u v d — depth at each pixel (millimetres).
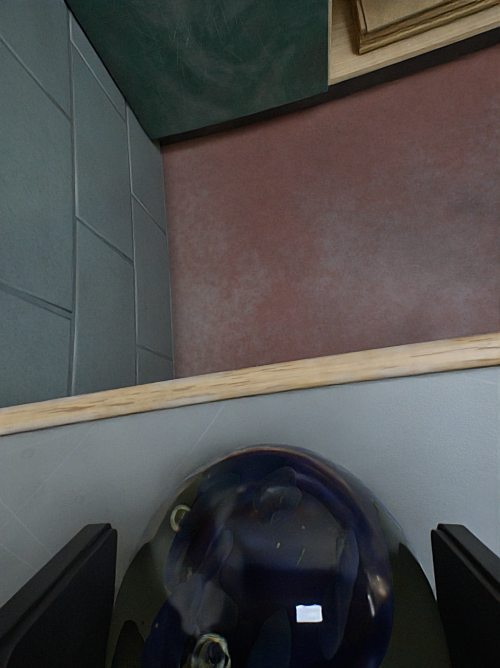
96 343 780
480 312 1017
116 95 1099
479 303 1024
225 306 1169
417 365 135
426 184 1143
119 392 155
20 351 595
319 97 1274
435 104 1206
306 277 1141
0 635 63
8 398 563
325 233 1168
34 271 650
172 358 1150
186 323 1180
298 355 1080
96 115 964
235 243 1223
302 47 1061
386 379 136
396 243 1113
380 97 1253
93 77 990
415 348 137
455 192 1119
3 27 711
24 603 70
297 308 1120
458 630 86
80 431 153
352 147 1227
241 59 1069
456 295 1040
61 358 676
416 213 1126
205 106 1184
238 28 1000
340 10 1232
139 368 938
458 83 1209
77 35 956
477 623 78
